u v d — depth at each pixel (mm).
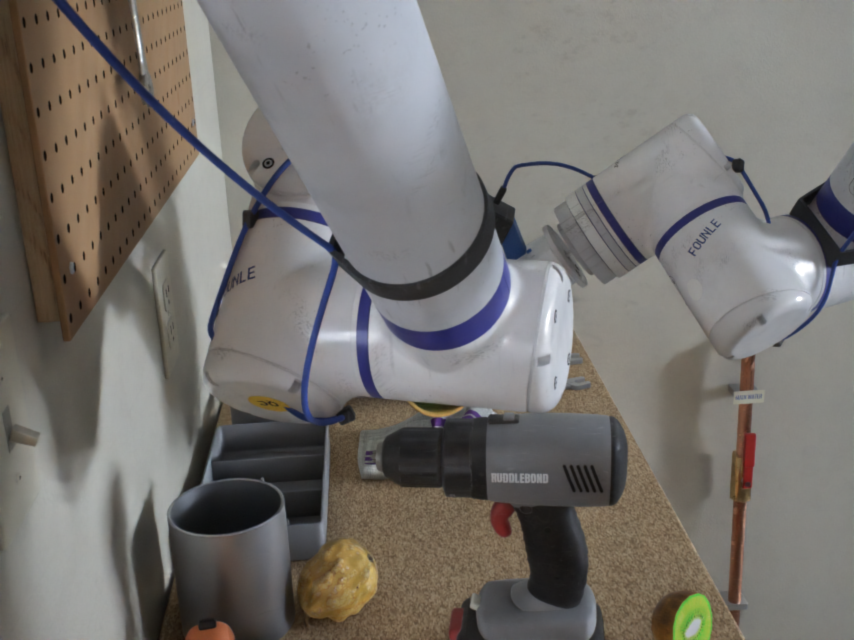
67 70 706
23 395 634
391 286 600
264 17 421
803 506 1856
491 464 801
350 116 475
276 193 763
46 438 687
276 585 924
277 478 1200
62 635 695
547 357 683
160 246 1095
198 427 1254
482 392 699
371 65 457
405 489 1183
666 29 1583
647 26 1580
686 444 1804
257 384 718
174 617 979
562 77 1596
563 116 1615
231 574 896
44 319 680
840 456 1829
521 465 798
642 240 1072
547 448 795
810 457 1826
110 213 799
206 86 1486
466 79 1589
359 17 436
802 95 1626
